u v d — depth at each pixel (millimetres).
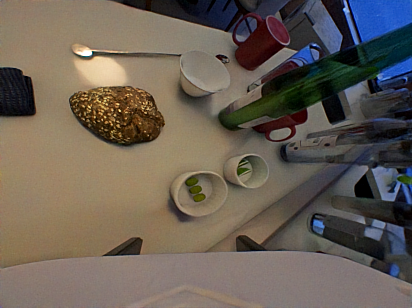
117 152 205
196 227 246
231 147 311
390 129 319
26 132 163
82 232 174
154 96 243
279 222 275
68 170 176
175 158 245
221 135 302
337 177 416
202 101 291
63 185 172
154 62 252
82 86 196
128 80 226
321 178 426
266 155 364
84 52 198
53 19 191
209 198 255
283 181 383
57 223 165
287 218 281
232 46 360
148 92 239
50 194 166
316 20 872
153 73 248
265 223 282
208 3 1621
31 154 163
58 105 180
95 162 191
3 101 150
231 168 264
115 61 221
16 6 175
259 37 295
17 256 148
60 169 173
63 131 179
